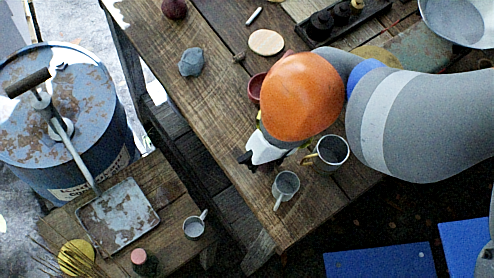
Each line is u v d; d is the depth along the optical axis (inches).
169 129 64.81
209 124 41.57
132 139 56.33
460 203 75.03
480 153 19.94
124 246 44.75
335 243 70.87
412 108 20.12
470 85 18.89
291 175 38.32
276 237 38.17
